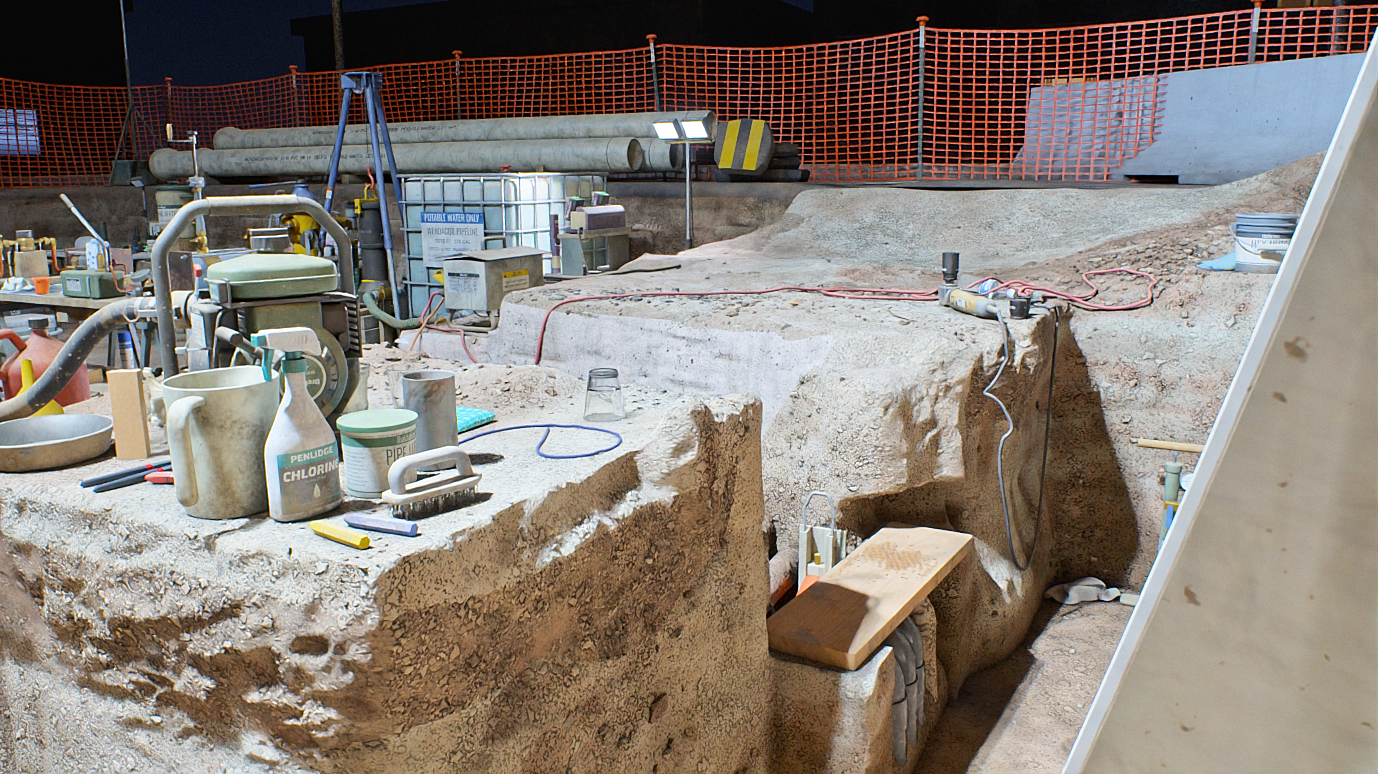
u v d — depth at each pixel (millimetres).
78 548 1527
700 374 3080
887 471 2711
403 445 1530
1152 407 3416
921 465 2794
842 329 2895
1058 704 2761
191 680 1478
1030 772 2444
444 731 1434
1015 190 5463
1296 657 182
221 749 1522
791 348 2901
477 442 1843
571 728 1655
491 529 1445
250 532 1382
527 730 1552
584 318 3302
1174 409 3396
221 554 1374
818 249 5321
